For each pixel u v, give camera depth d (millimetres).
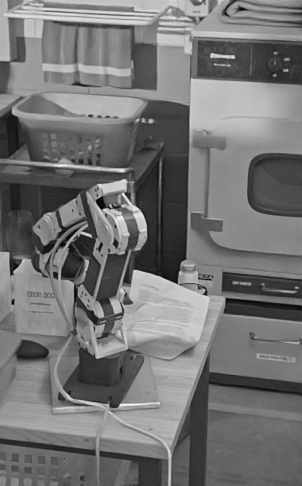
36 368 2265
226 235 3665
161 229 4475
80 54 4226
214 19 3682
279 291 3686
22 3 4345
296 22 3538
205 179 3651
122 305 2140
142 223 1992
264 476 3405
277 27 3545
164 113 4380
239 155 3553
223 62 3488
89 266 2072
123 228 1969
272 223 3614
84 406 2094
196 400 2669
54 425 2051
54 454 2667
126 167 4089
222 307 2586
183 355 2328
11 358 2138
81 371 2155
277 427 3681
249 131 3517
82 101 4242
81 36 4193
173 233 4561
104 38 4172
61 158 4129
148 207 4543
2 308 2490
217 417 3735
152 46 4292
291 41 3428
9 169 4070
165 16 4238
